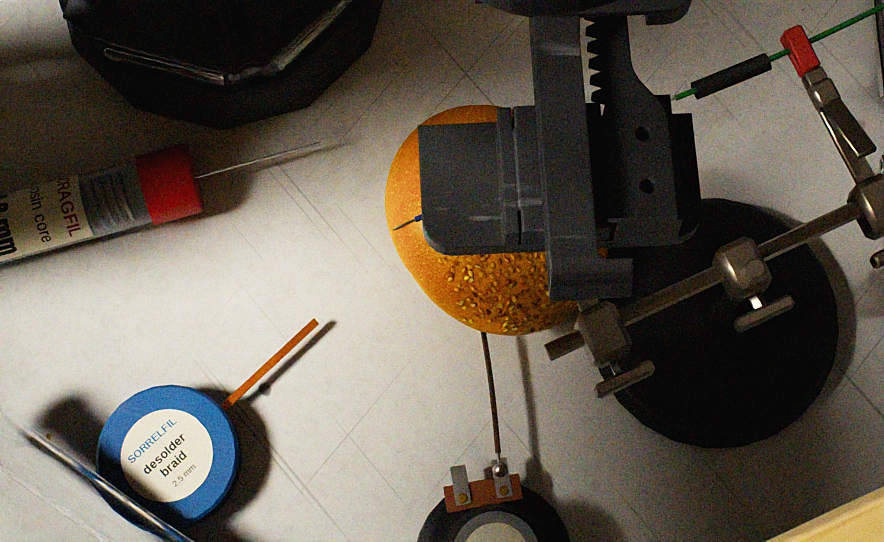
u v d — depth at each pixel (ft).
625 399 1.969
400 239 1.894
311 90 2.037
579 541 1.950
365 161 2.054
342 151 2.056
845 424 1.993
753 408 1.954
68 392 1.973
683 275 1.982
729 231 2.004
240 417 1.972
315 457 1.963
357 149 2.057
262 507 1.947
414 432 1.974
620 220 1.297
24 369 1.978
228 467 1.915
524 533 1.866
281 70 1.948
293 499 1.951
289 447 1.965
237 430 1.968
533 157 1.328
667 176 1.305
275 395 1.980
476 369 1.995
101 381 1.977
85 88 2.065
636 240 1.336
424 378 1.990
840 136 1.827
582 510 1.958
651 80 2.092
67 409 1.968
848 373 2.009
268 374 1.986
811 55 1.832
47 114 2.055
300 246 2.025
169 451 1.917
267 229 2.029
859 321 2.025
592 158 1.329
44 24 2.084
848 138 1.791
